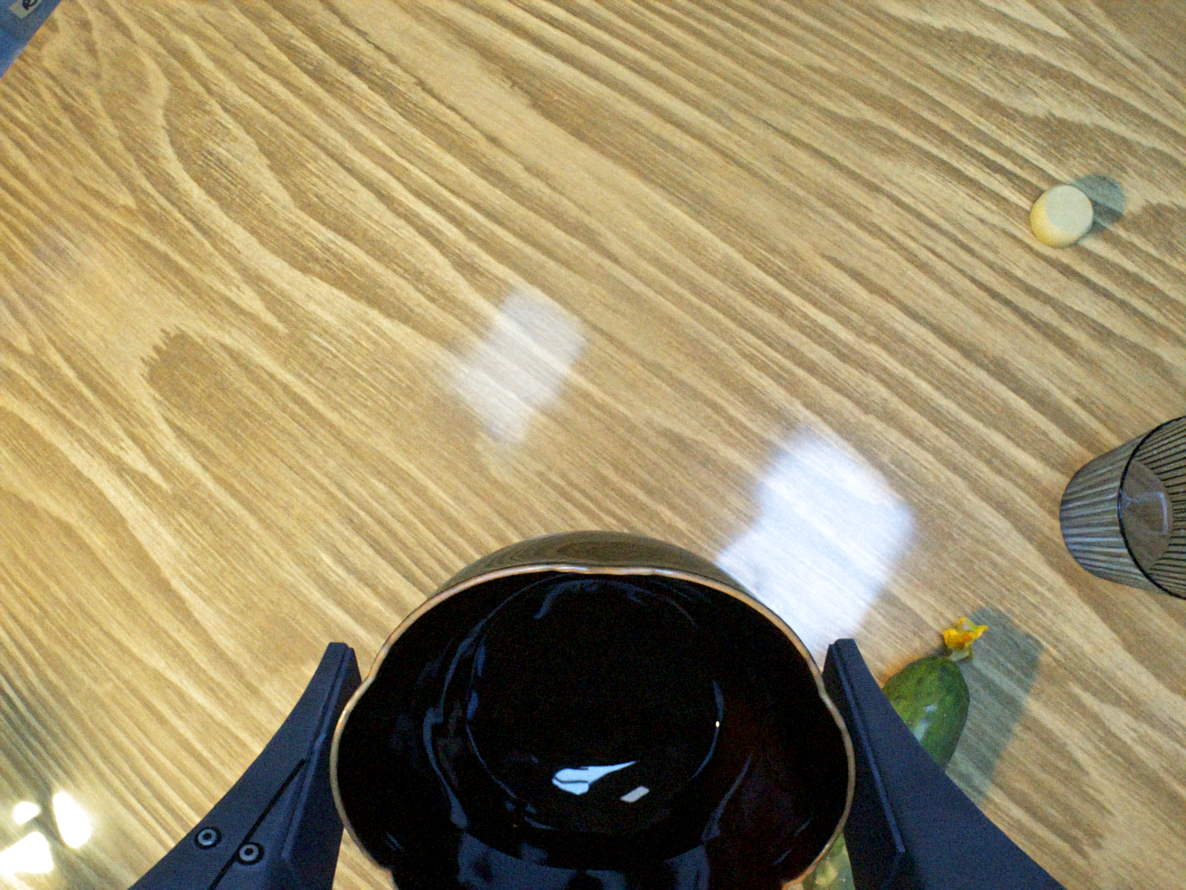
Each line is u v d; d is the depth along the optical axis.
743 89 0.505
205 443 0.520
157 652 0.508
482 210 0.516
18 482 0.535
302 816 0.122
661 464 0.484
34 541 0.529
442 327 0.510
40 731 0.513
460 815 0.164
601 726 0.177
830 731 0.135
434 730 0.165
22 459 0.537
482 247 0.513
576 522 0.486
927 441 0.468
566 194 0.510
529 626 0.169
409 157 0.526
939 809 0.120
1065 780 0.436
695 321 0.492
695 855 0.162
